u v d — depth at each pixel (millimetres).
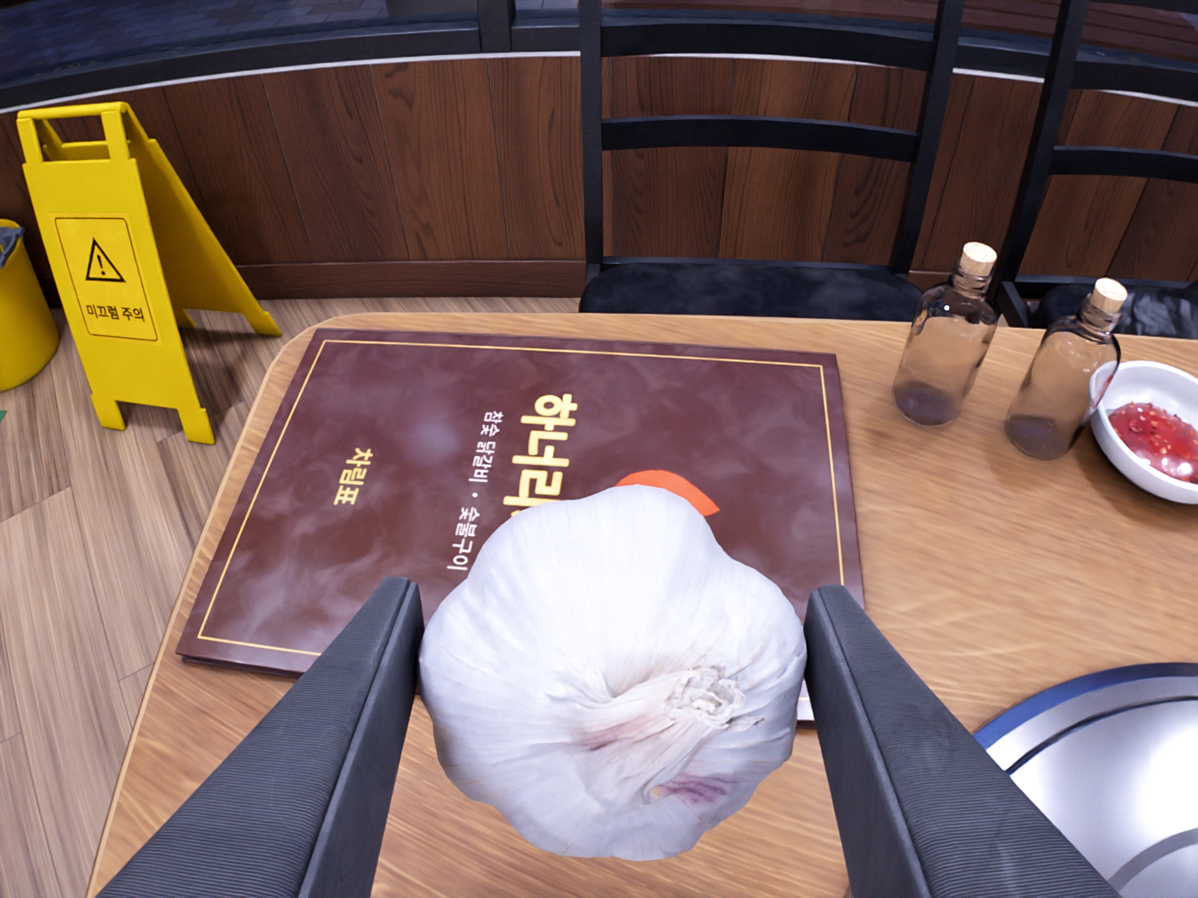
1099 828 269
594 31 827
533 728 88
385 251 1554
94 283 1223
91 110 1039
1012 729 303
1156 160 890
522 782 92
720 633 93
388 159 1397
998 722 307
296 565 360
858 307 888
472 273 1581
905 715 84
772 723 95
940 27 795
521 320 476
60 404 1475
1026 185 905
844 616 101
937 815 71
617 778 84
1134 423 401
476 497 383
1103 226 1400
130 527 1279
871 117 1286
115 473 1356
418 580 355
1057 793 280
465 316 480
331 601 348
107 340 1292
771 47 850
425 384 432
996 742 300
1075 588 352
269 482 391
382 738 89
